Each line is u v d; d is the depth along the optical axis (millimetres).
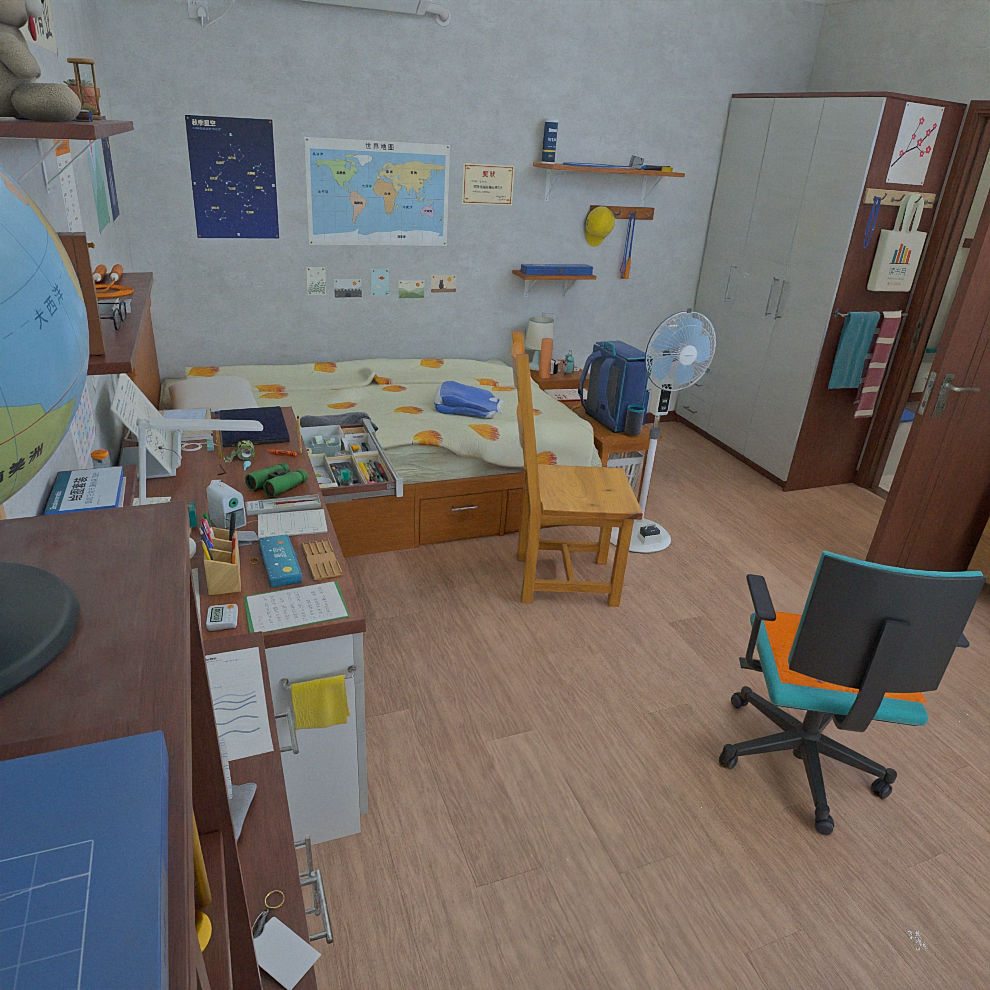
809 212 3763
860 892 1924
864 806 2189
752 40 4109
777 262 4022
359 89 3511
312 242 3754
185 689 360
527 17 3633
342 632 1658
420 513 3307
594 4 3718
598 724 2439
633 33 3856
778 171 3932
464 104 3717
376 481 2558
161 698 352
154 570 450
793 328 3967
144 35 3106
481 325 4308
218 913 594
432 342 4245
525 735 2373
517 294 4302
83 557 457
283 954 940
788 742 2264
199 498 2126
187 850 281
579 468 3175
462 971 1681
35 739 323
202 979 300
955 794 2248
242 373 3709
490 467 3378
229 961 561
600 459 3585
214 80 3278
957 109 3437
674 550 3519
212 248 3595
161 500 2098
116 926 233
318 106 3481
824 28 4198
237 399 3133
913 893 1928
